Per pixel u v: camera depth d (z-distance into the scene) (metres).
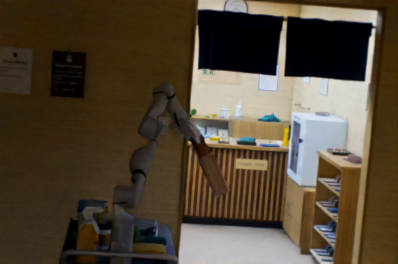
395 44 5.838
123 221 3.561
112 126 5.744
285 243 7.808
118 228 3.567
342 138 7.531
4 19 5.606
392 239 5.995
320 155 7.149
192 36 5.709
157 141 3.816
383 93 5.870
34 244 5.792
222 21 5.887
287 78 9.978
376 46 5.886
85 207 3.697
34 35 5.634
